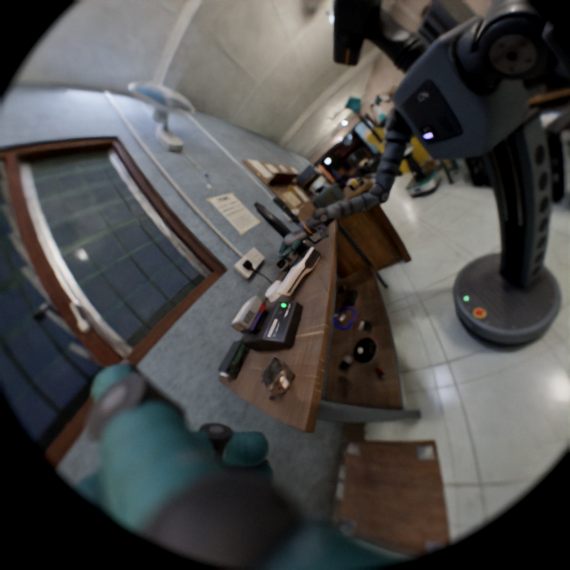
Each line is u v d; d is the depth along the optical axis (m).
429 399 0.320
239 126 1.980
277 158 2.391
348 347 0.610
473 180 0.824
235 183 0.979
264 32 0.688
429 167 1.602
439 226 0.999
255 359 0.283
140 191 0.441
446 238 0.863
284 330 0.257
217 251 0.589
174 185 0.543
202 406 0.229
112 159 0.355
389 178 0.397
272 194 1.341
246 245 0.744
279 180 1.543
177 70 0.535
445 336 0.474
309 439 0.316
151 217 0.460
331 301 0.294
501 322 0.225
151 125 0.557
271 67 1.236
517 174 0.126
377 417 0.180
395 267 1.135
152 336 0.264
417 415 0.281
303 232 0.503
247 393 0.198
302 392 0.145
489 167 0.196
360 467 0.220
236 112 1.671
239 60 0.900
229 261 0.611
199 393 0.249
